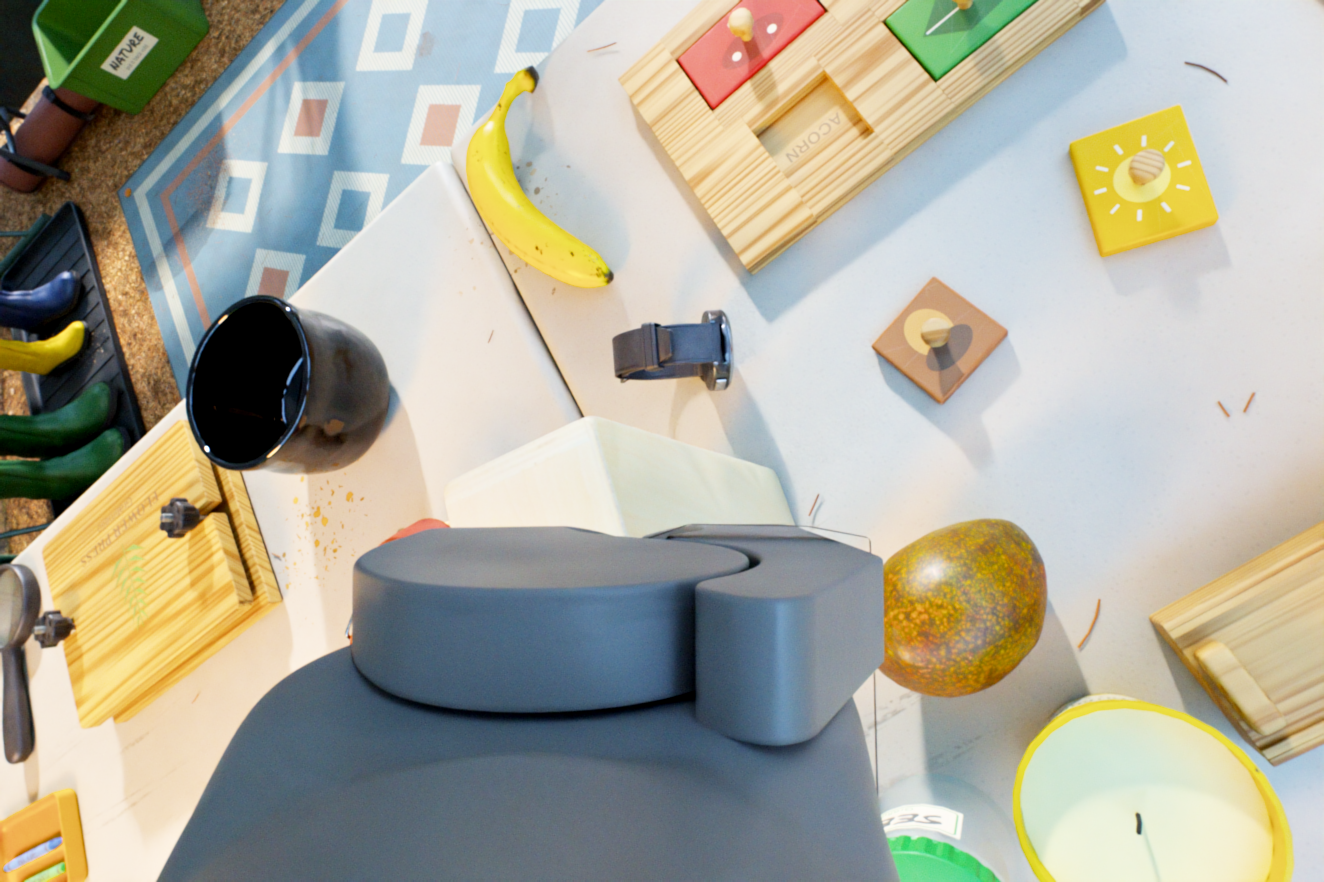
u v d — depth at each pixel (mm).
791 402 427
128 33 1846
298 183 1724
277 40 1818
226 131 1859
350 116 1678
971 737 369
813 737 63
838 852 53
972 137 403
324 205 1680
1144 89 371
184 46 1940
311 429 480
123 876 613
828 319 424
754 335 441
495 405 513
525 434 500
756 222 435
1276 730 285
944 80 399
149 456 600
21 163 2040
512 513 244
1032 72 394
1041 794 305
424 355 545
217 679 595
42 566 712
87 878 632
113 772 634
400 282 563
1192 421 347
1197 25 365
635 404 468
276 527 587
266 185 1771
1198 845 283
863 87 418
